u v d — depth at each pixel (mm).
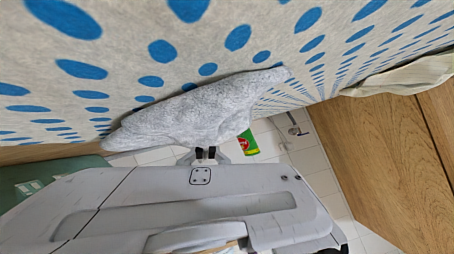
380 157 407
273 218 72
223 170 104
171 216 67
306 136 636
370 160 442
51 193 66
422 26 69
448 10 60
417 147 316
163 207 71
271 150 624
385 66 145
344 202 656
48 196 64
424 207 357
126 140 106
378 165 424
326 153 637
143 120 73
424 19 63
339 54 76
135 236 55
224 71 61
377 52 91
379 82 186
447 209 315
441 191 310
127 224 61
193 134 130
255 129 617
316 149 640
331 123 527
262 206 81
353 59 92
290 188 96
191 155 127
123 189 76
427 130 288
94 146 184
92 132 106
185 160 119
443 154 282
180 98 65
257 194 89
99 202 67
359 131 433
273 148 625
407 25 63
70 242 51
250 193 86
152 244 51
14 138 75
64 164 211
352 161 513
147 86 57
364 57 96
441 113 267
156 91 63
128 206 69
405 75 169
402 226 439
